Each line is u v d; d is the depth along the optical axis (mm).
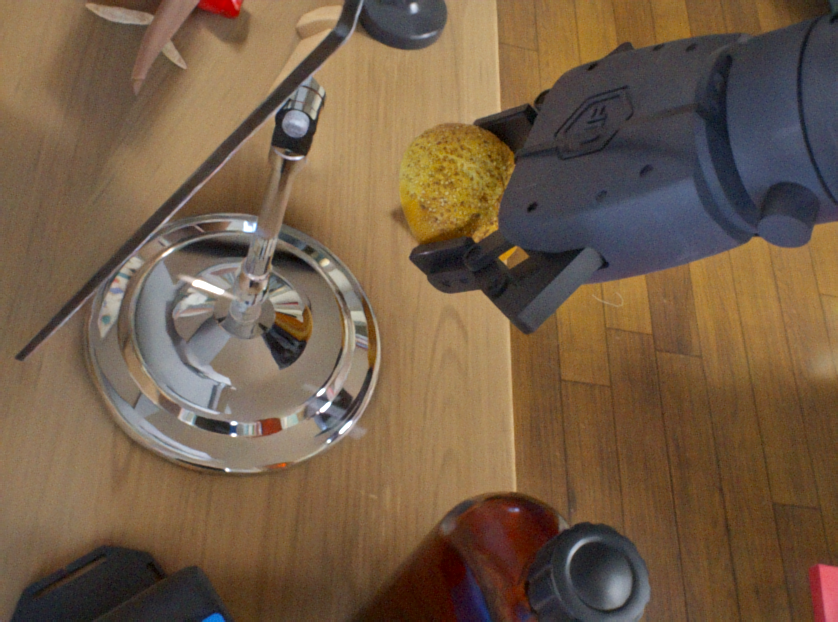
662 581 1429
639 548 1445
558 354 1569
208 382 499
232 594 471
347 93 640
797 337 1718
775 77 361
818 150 353
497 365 572
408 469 526
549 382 1540
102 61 600
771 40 374
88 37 606
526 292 435
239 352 504
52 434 485
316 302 538
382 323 565
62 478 476
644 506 1480
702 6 2086
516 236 438
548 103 472
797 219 358
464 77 674
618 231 408
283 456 503
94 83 591
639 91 428
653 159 397
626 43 503
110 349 503
